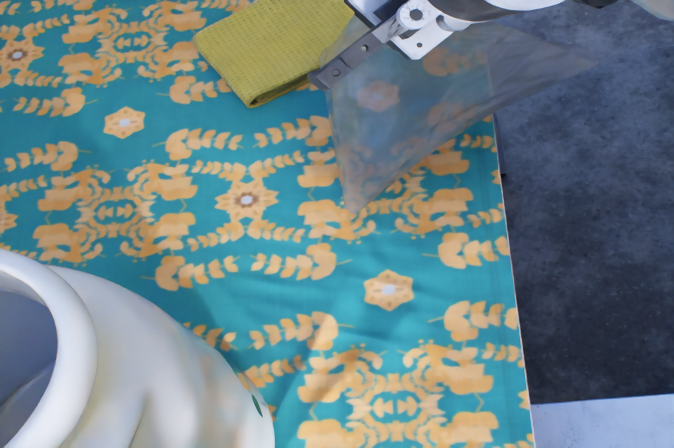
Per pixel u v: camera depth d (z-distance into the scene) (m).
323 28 0.750
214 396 0.506
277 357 0.634
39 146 0.757
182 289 0.672
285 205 0.691
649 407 0.872
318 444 0.601
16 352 0.613
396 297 0.640
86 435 0.427
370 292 0.645
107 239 0.703
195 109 0.748
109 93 0.771
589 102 1.587
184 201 0.708
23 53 0.808
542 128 1.579
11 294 0.548
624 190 1.498
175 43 0.785
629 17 1.656
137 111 0.757
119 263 0.691
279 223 0.684
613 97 1.584
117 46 0.794
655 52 1.612
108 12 0.814
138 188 0.721
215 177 0.713
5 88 0.793
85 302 0.463
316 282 0.656
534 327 1.415
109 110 0.762
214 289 0.667
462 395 0.600
